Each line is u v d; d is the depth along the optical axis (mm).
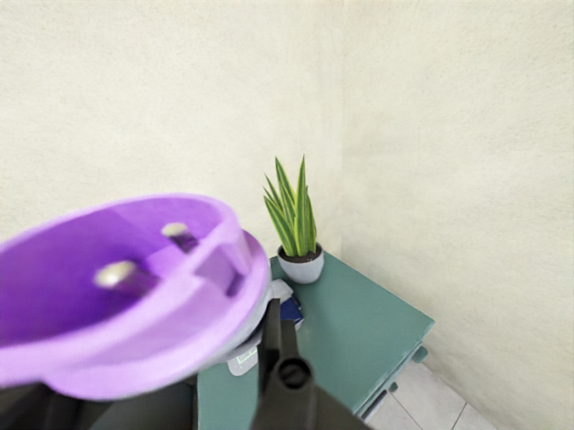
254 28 348
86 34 254
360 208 654
